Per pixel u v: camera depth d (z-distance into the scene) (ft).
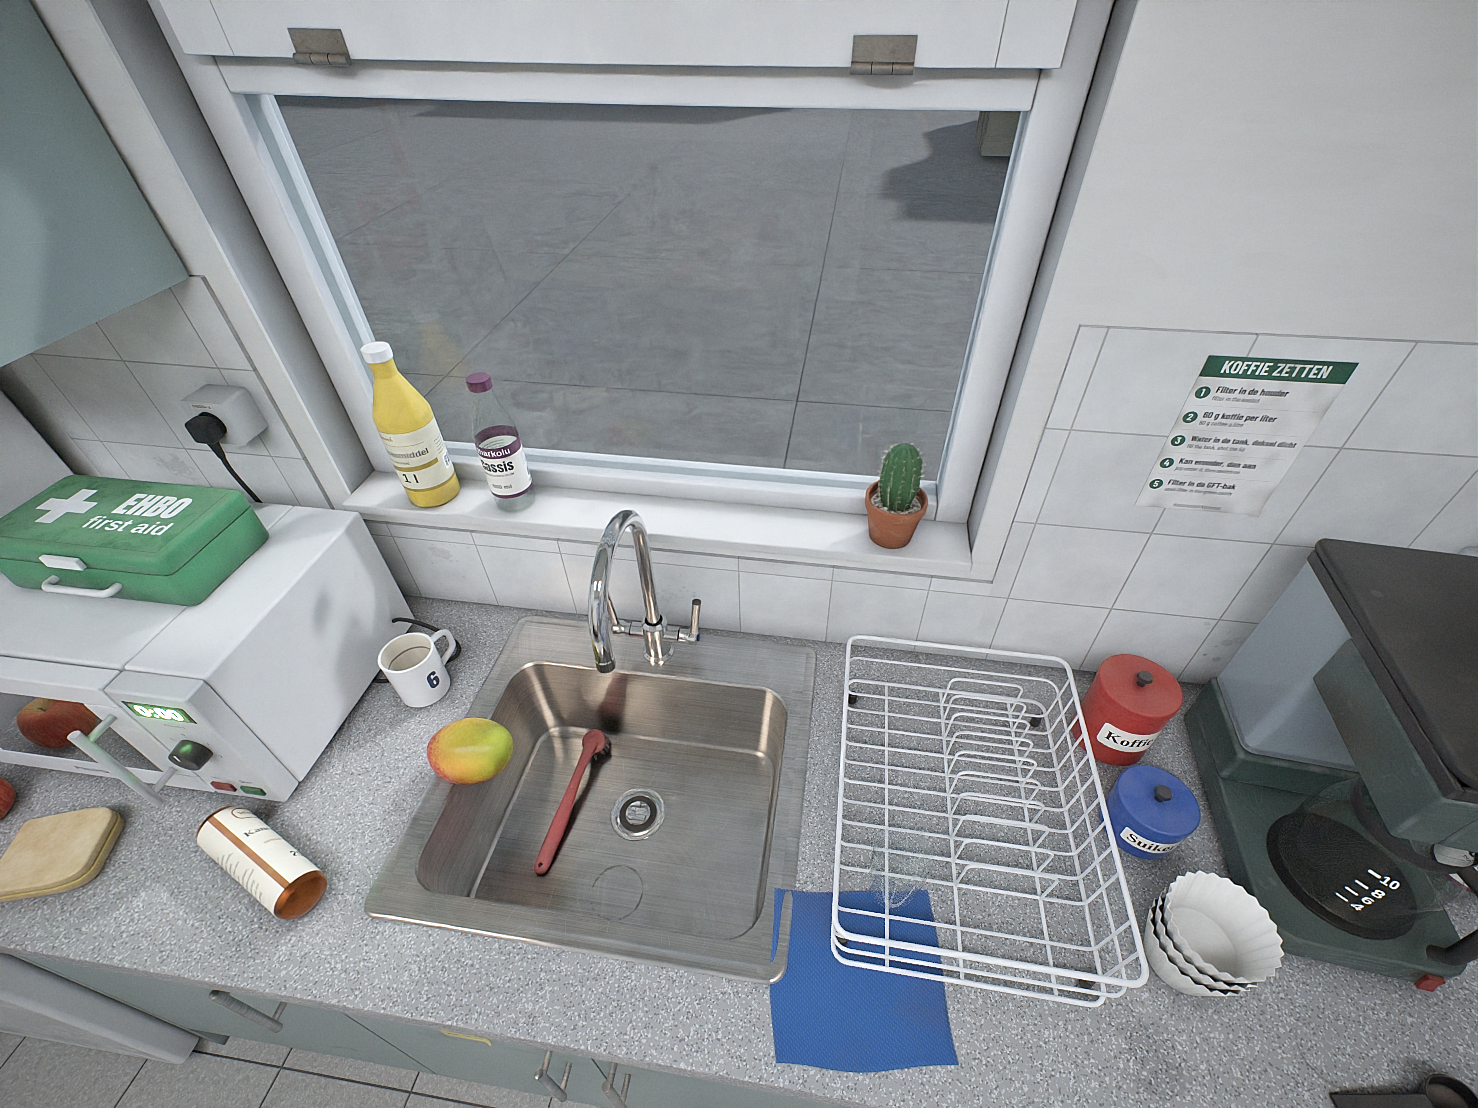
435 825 3.029
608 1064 3.241
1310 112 1.945
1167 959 2.419
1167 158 2.065
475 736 2.994
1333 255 2.174
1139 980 2.203
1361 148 1.983
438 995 2.540
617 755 3.894
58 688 2.604
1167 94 1.963
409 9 2.230
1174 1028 2.449
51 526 2.831
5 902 2.810
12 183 2.222
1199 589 3.134
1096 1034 2.436
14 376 3.395
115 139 2.518
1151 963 2.572
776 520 3.420
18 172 2.235
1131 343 2.426
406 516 3.533
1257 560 2.977
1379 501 2.700
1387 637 2.207
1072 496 2.897
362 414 3.514
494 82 2.401
